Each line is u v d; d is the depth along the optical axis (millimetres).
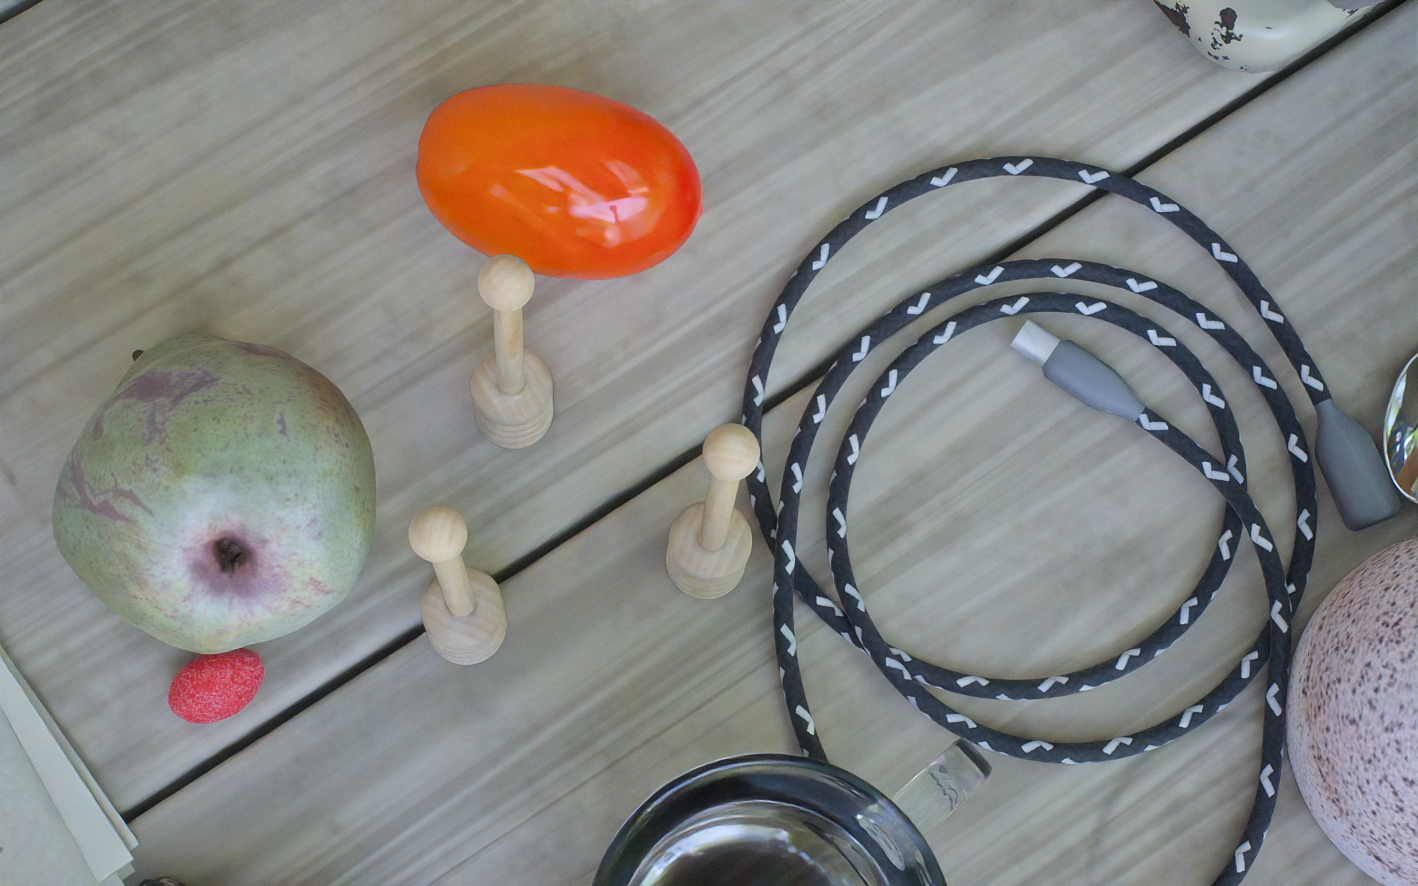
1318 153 631
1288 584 594
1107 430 607
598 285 610
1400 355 617
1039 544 598
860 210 614
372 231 611
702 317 610
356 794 573
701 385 605
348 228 611
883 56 632
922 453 603
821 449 602
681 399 603
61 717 574
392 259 609
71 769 565
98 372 597
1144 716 588
